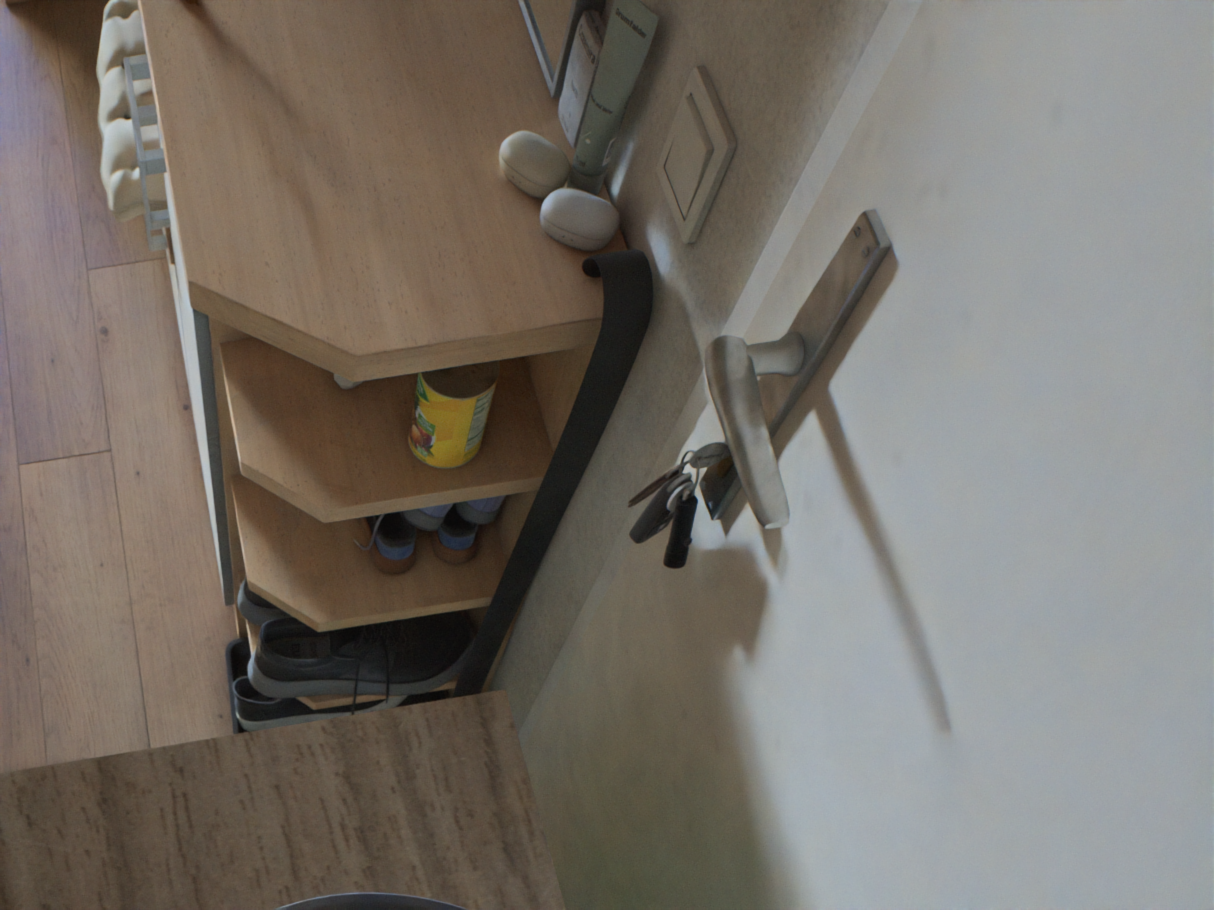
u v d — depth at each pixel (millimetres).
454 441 1037
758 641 735
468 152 918
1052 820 497
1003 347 482
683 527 746
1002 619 508
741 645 759
